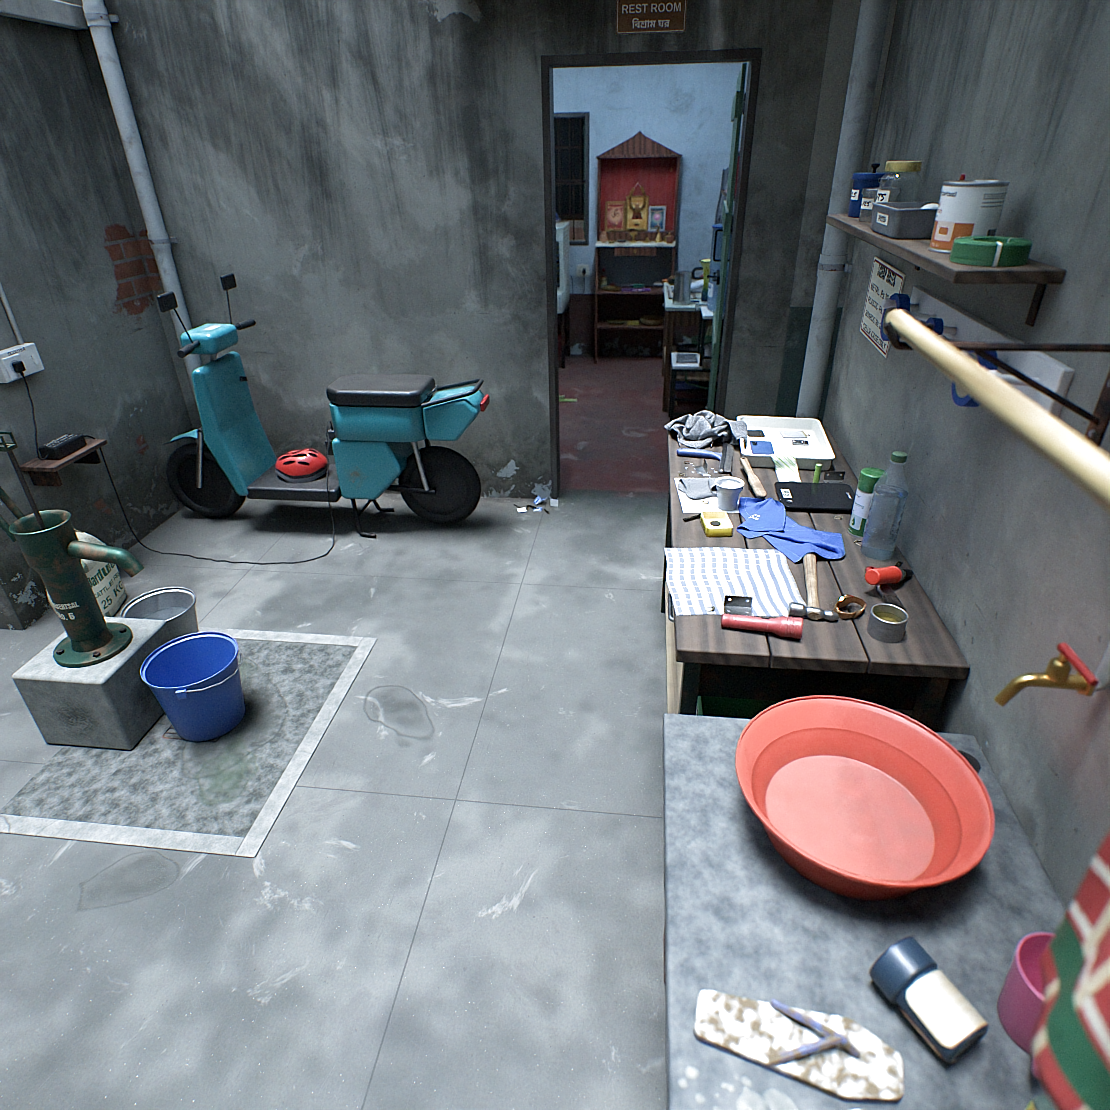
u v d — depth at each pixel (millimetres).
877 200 1698
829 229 2327
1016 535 1250
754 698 1570
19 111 2823
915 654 1426
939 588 1557
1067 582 1096
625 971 1694
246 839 2031
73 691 2229
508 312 3463
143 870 1955
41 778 2247
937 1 1718
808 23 2767
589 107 5654
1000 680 1282
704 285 4831
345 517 3801
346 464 3427
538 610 3011
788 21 2771
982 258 1173
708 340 6130
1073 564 1083
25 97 2846
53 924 1823
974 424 1427
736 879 1109
